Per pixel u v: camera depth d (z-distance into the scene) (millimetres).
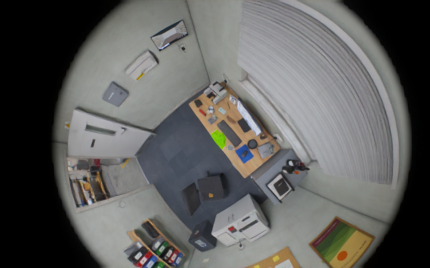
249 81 1177
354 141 325
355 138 315
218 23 546
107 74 462
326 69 276
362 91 163
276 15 223
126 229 693
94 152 758
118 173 2118
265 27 336
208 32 754
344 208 567
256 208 1493
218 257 1085
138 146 1908
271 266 557
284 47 377
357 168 348
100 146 865
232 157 1457
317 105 485
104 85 521
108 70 437
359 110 228
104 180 2065
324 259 256
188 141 2215
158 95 1553
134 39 420
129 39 365
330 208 754
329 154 592
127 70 661
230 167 2161
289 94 648
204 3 335
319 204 961
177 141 2216
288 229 990
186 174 2145
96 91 445
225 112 1516
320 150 682
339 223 478
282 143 1351
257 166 1443
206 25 652
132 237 648
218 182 1683
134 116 1436
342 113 338
